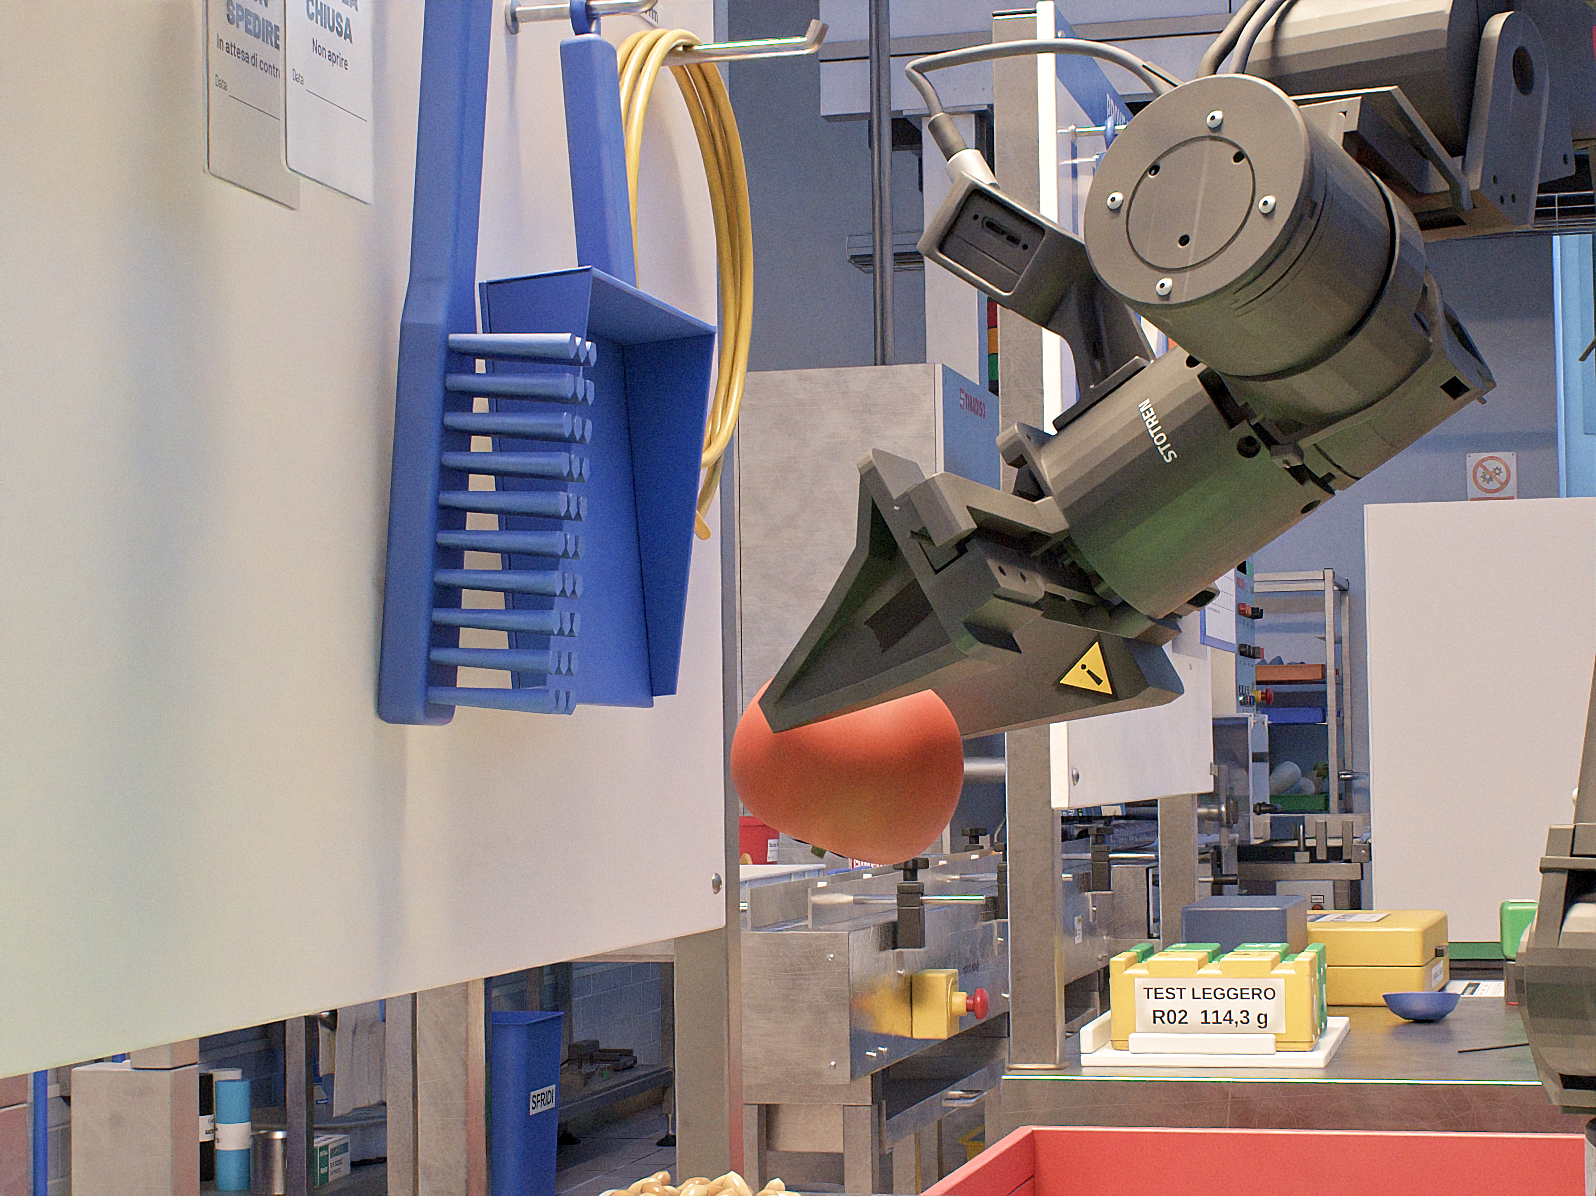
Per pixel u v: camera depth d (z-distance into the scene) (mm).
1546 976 915
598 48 1071
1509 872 5187
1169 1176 1652
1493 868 5194
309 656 903
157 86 815
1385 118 783
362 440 947
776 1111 3615
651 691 1143
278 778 879
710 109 1289
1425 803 5225
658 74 1267
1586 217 7015
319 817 907
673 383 1146
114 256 788
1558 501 5193
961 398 5636
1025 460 809
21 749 735
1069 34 1945
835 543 5508
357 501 942
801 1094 3553
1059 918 1896
